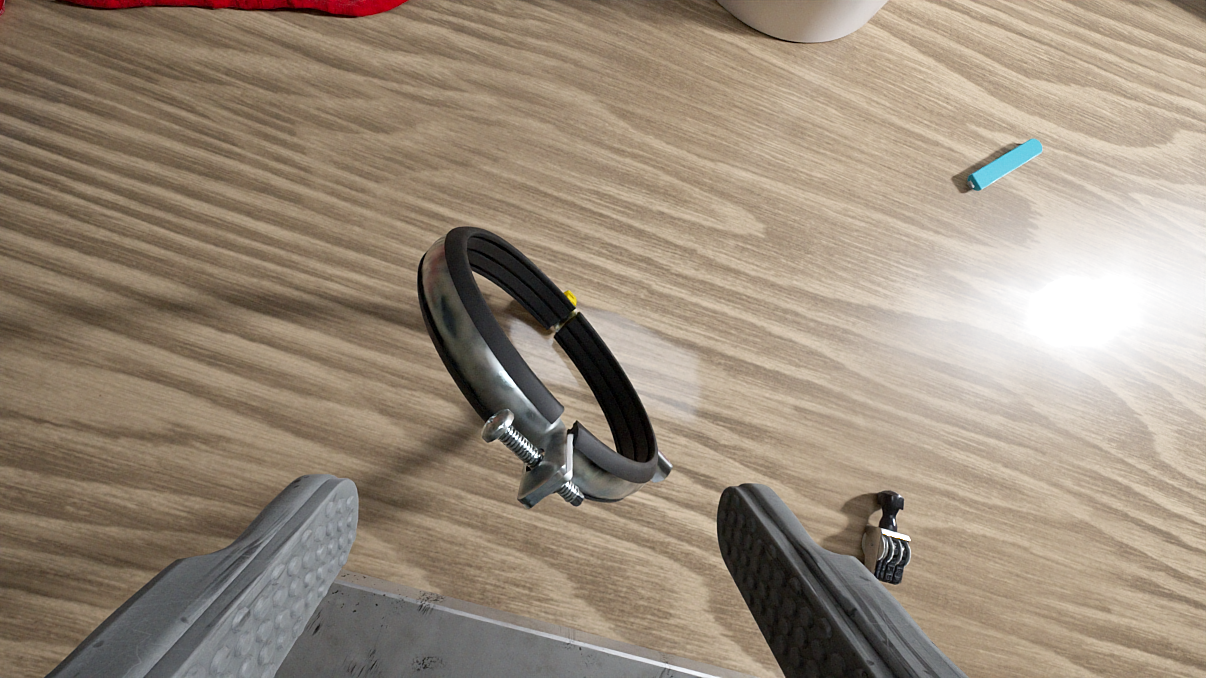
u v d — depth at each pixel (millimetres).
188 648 53
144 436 277
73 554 263
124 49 309
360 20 338
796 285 363
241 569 65
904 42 417
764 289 358
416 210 324
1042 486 371
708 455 331
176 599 58
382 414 300
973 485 361
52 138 294
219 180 306
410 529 293
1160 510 386
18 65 297
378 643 265
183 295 292
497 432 131
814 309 362
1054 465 376
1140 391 401
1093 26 460
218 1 318
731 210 364
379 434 298
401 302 313
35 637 255
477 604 290
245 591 61
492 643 274
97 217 291
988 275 394
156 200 298
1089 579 365
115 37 309
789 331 356
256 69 321
